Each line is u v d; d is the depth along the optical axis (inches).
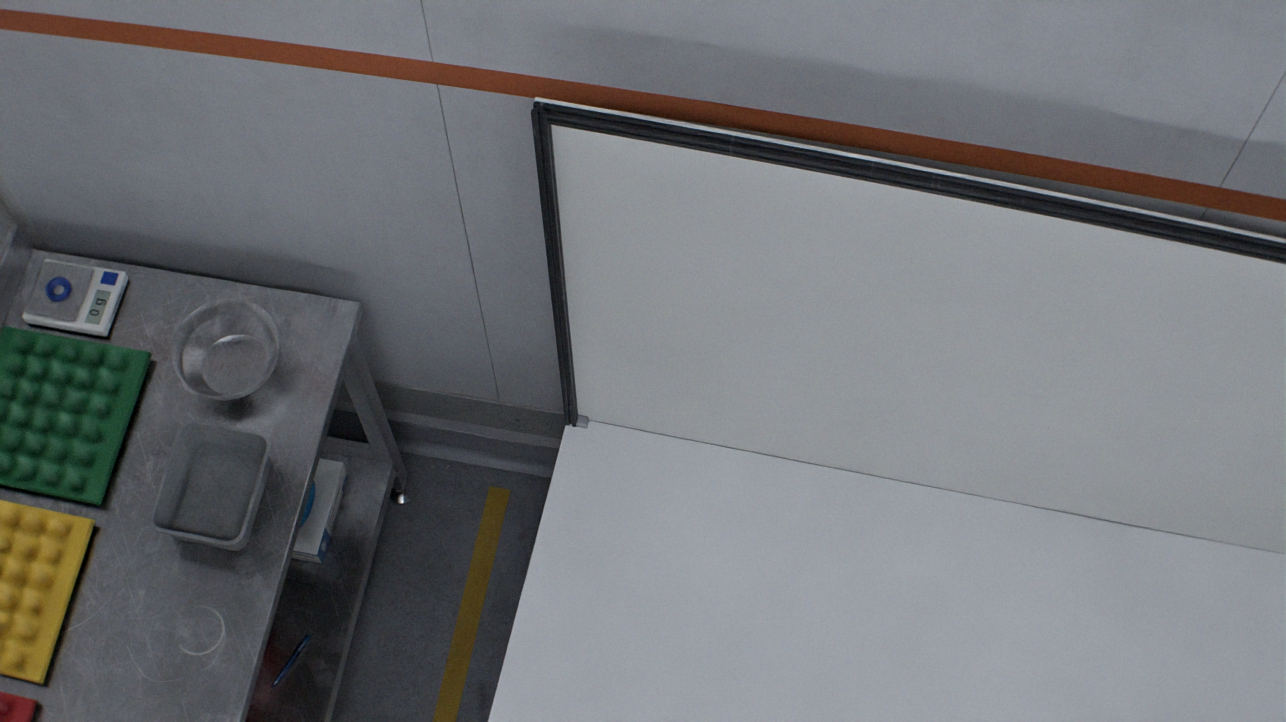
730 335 95.22
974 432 99.98
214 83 94.62
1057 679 103.07
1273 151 80.78
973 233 79.14
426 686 133.40
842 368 95.93
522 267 109.02
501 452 141.23
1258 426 90.74
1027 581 106.15
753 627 104.91
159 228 113.86
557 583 106.35
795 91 84.82
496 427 135.67
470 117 93.11
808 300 89.22
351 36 87.68
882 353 93.03
